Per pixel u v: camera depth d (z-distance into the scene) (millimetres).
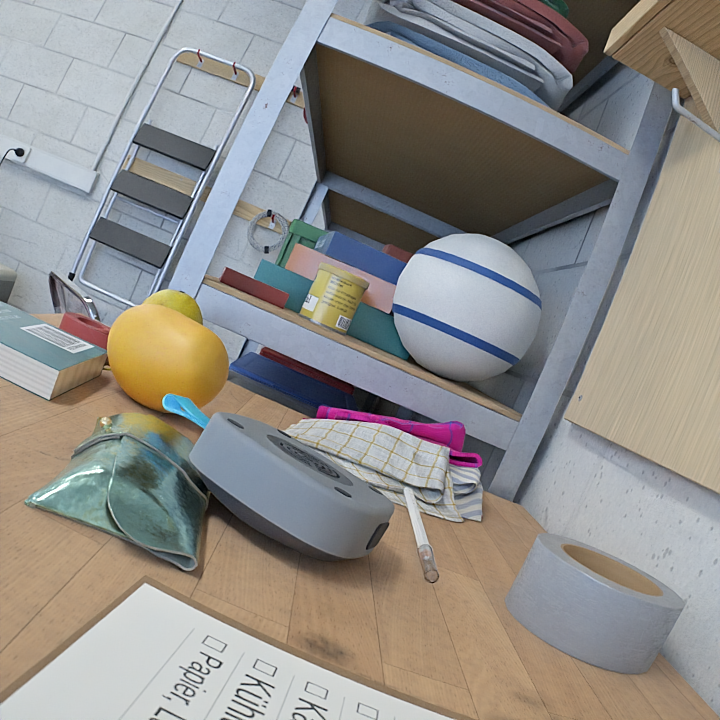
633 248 864
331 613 306
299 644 263
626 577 443
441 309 916
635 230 881
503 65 933
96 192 2974
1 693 146
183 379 492
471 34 936
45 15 2899
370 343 1092
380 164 1556
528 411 860
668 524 527
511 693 290
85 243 2884
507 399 1163
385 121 1203
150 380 495
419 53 829
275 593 302
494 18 934
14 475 288
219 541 334
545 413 861
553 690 309
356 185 1897
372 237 2946
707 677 383
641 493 595
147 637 211
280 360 2049
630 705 319
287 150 2994
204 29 2940
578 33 938
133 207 2985
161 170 2959
